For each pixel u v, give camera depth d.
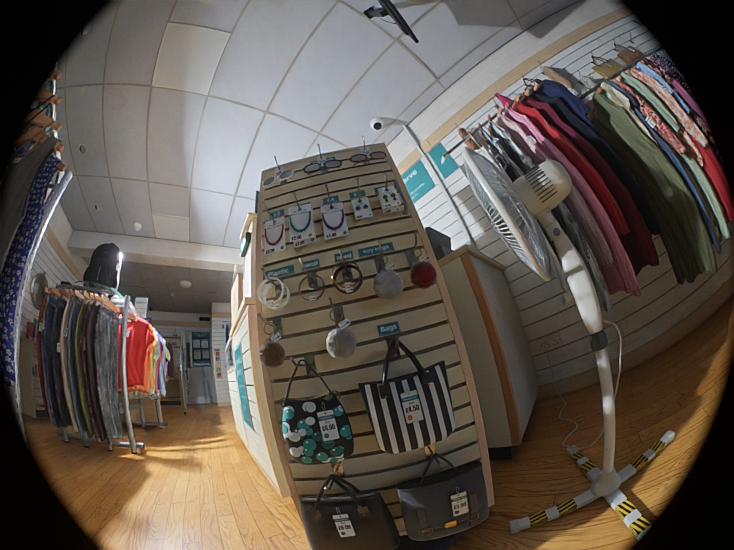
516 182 0.432
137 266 2.496
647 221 0.328
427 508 0.277
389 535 0.251
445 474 0.339
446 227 1.620
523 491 0.342
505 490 0.391
